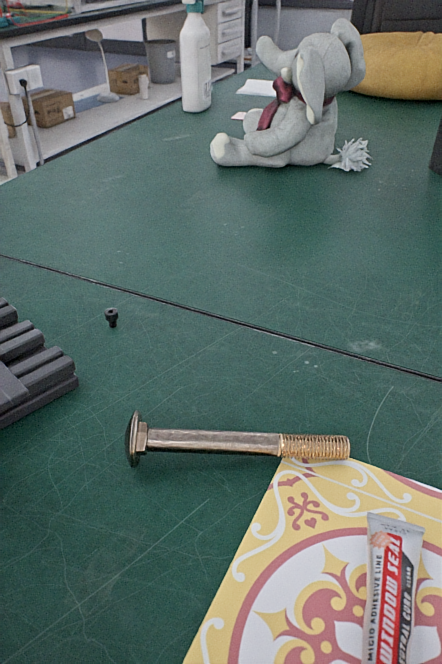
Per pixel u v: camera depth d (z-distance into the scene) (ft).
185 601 0.995
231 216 2.354
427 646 0.927
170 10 10.487
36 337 1.497
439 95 3.777
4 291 1.866
